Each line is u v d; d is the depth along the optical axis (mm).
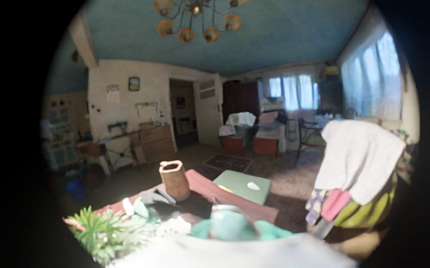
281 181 1184
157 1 347
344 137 374
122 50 1017
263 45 1762
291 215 666
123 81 1401
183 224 266
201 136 3174
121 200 734
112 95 1253
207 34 771
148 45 1216
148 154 1625
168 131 1978
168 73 2222
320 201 420
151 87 1933
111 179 1061
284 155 1896
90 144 761
